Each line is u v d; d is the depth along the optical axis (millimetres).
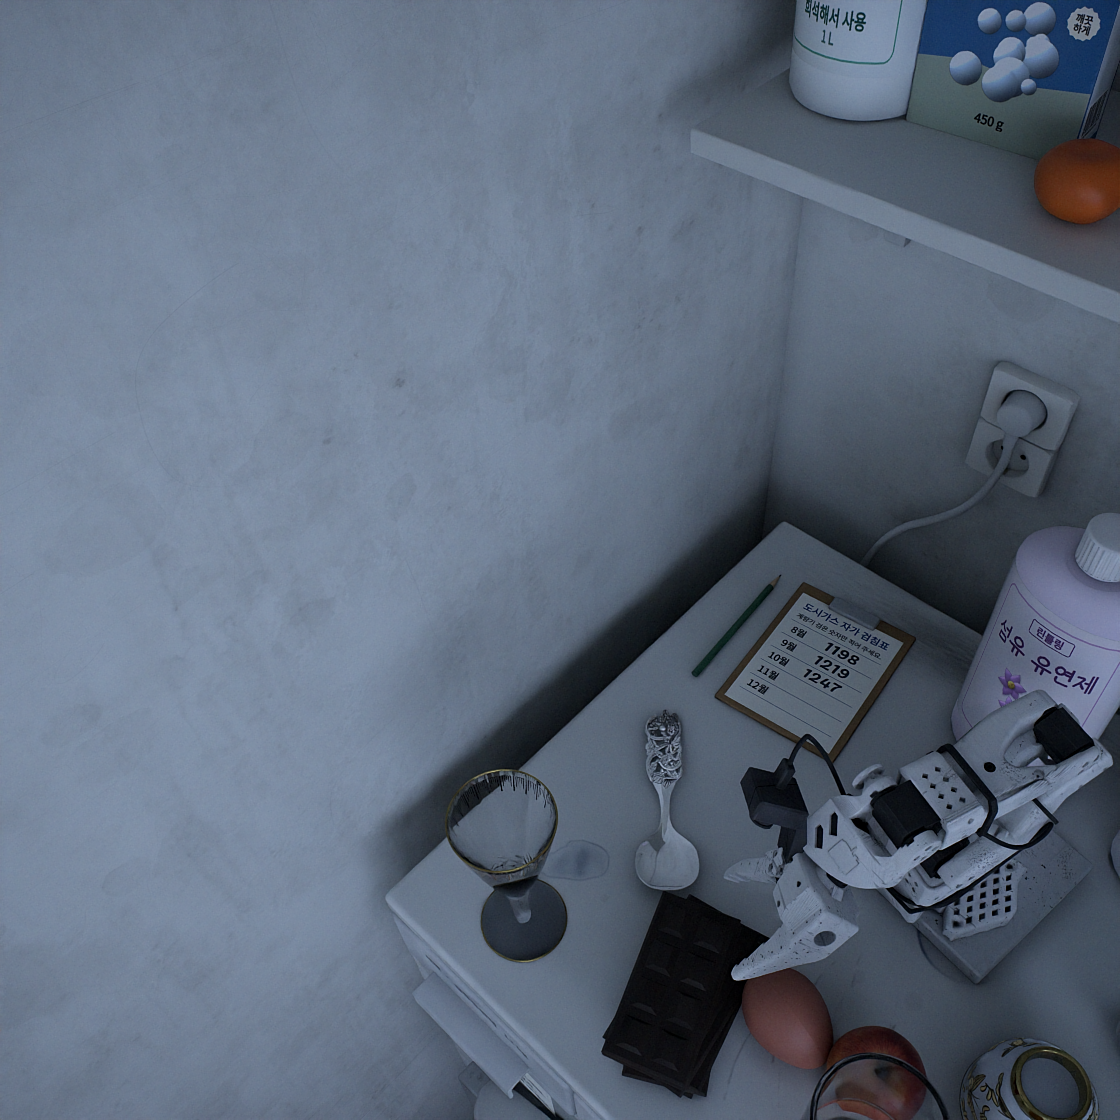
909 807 669
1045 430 895
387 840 982
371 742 876
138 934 773
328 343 620
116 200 480
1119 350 818
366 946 1063
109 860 708
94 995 770
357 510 715
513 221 683
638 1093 781
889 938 843
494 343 732
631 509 1006
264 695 741
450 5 561
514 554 892
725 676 1016
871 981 822
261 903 876
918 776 679
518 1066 876
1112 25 578
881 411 1034
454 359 710
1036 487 937
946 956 829
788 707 984
